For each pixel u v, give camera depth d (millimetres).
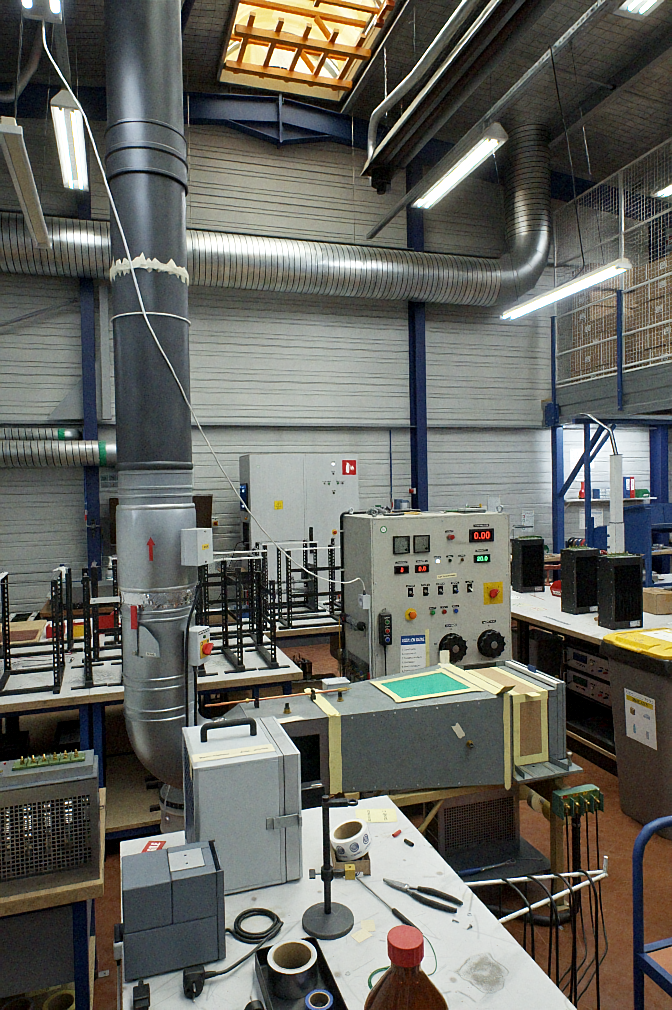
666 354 7935
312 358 8589
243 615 4958
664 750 3337
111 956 2607
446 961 1359
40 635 4465
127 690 2448
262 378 8393
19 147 3259
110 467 7858
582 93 8037
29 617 6994
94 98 7609
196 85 8085
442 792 2667
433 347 9113
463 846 3061
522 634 4969
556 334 9363
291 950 1347
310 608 5225
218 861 1408
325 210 8609
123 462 2410
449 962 1356
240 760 1599
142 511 2379
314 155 8552
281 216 8440
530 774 2718
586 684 4353
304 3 7537
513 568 5938
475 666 3185
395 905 1543
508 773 2697
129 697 2439
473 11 6877
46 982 1984
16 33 6848
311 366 8586
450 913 1510
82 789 1943
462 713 2664
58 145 5857
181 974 1338
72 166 6368
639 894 1628
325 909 1480
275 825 1612
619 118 8451
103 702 3252
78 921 1969
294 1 7514
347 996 1271
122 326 2390
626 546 5557
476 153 6078
